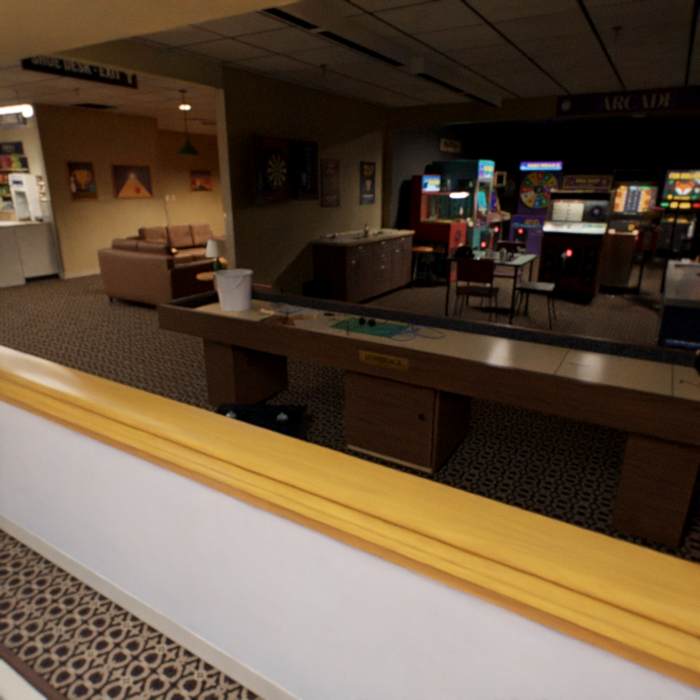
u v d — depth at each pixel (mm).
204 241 9405
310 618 1443
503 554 1043
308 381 4330
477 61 4610
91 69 4214
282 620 1514
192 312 3441
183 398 3979
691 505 2695
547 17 3365
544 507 2671
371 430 3019
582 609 971
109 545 1954
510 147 11804
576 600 986
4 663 1748
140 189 9670
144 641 1883
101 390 1826
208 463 1461
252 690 1700
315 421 3611
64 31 2225
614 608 957
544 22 3471
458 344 2921
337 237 6849
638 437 2275
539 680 1096
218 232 14121
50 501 2119
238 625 1643
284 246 6037
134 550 1863
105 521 1917
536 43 3998
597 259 7293
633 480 2337
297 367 4653
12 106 8300
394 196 7979
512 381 2412
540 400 2367
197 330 3465
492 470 3011
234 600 1616
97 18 2043
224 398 3650
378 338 3025
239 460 1393
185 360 4817
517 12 3269
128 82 4510
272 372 3904
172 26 2143
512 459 3131
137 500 1755
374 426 2999
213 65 4701
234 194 5202
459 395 3061
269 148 5514
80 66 4134
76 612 2007
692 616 890
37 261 8409
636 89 5951
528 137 11553
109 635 1907
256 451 1421
